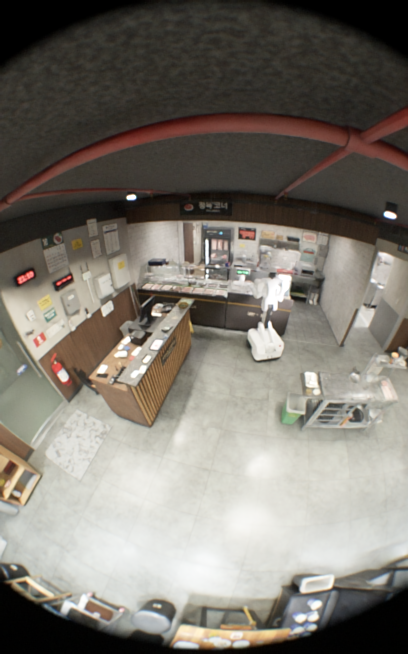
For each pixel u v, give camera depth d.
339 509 1.195
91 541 0.875
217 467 1.885
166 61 0.094
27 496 1.012
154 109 0.252
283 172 0.910
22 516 0.757
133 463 1.860
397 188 0.504
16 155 0.225
